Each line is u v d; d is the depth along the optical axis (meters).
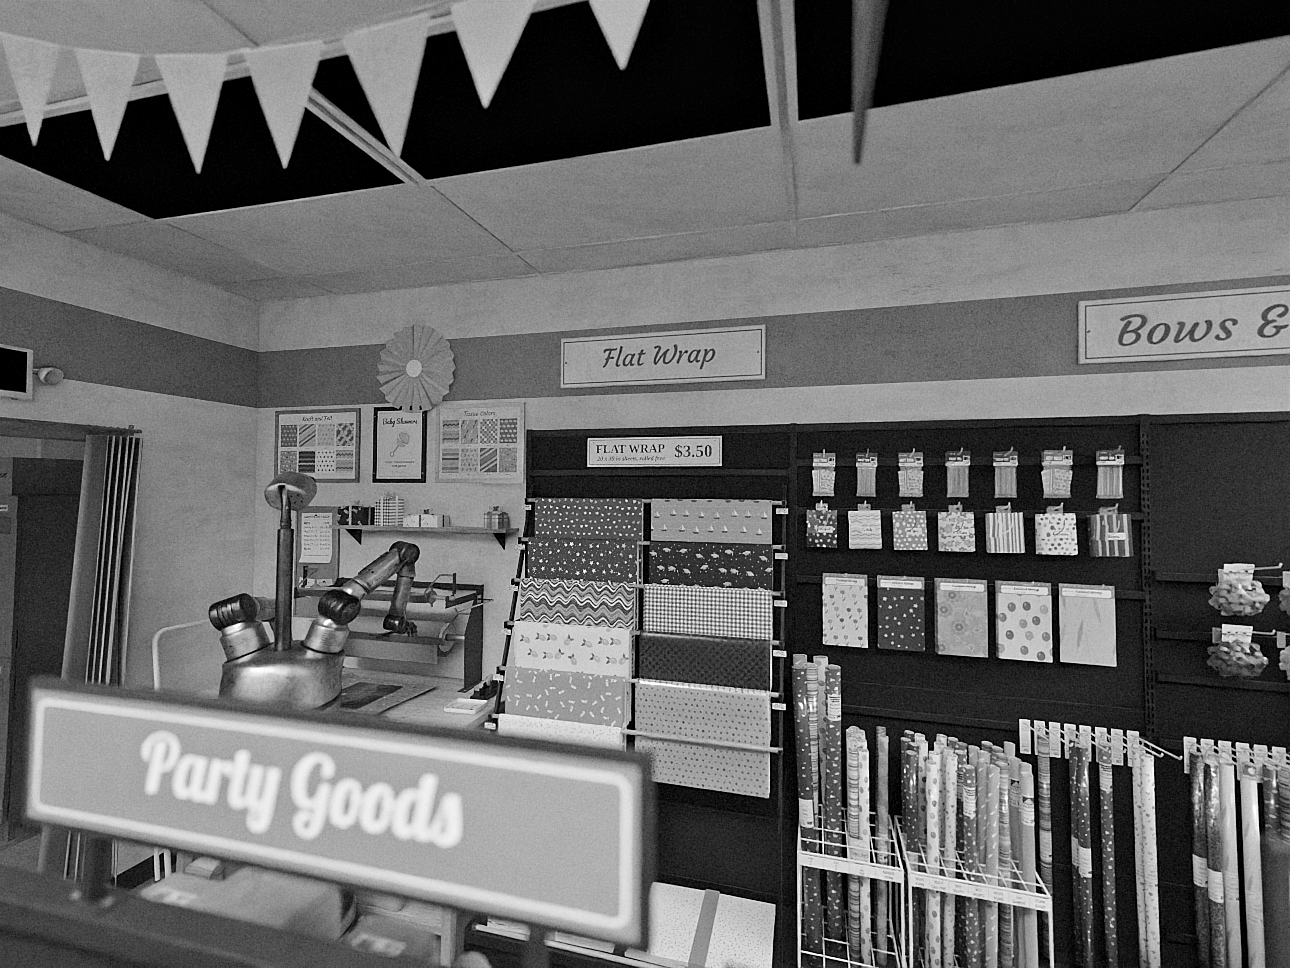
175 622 2.897
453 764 0.560
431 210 2.227
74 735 0.693
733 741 2.150
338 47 1.385
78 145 1.816
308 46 1.016
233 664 2.031
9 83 1.578
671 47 1.381
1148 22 1.317
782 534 2.340
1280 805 1.940
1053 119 1.677
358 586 2.274
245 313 3.245
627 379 2.714
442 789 0.562
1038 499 2.196
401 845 0.572
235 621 2.121
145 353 2.770
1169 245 2.178
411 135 1.729
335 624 2.206
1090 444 2.157
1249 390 2.104
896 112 1.600
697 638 2.256
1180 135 1.758
